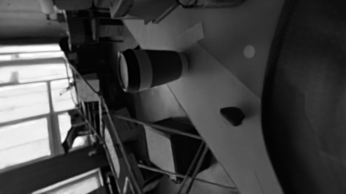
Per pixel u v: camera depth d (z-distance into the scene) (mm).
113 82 4076
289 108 162
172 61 273
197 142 1495
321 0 122
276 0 164
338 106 122
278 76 170
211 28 239
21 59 4295
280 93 169
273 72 174
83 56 4110
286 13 149
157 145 1633
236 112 208
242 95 216
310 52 137
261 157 208
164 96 2026
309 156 151
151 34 393
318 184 148
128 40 2724
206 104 276
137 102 2874
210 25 239
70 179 2899
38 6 4743
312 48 135
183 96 327
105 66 4192
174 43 322
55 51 5184
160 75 262
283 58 163
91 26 2716
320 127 137
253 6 184
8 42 4808
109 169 3280
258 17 181
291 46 154
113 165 1120
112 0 265
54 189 2834
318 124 138
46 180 2793
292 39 152
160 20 344
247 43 197
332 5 117
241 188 244
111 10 284
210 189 1581
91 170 3048
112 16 287
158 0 258
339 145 125
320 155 141
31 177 2774
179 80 329
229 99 234
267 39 178
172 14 311
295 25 147
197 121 303
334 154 130
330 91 125
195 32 267
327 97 128
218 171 1444
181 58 287
